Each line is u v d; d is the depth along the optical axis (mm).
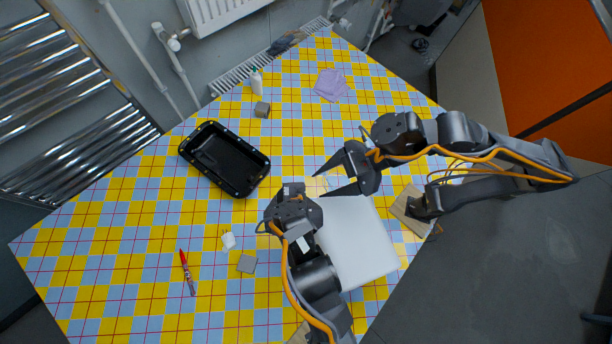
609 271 1724
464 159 347
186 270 678
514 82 1274
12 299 1139
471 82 1655
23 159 753
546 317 1550
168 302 652
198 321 642
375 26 2034
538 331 1511
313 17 1391
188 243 719
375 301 705
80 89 744
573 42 994
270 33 1217
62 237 690
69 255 673
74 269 660
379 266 532
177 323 635
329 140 918
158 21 781
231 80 1152
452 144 351
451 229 1737
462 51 1853
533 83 1153
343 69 1080
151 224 730
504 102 1315
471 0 2918
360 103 1008
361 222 569
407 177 886
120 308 635
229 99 950
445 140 353
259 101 898
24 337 1242
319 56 1098
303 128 929
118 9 677
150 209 748
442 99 2005
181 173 806
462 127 349
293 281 272
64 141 725
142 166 802
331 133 932
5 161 718
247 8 851
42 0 489
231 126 900
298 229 315
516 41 1318
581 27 972
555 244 1769
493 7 1582
